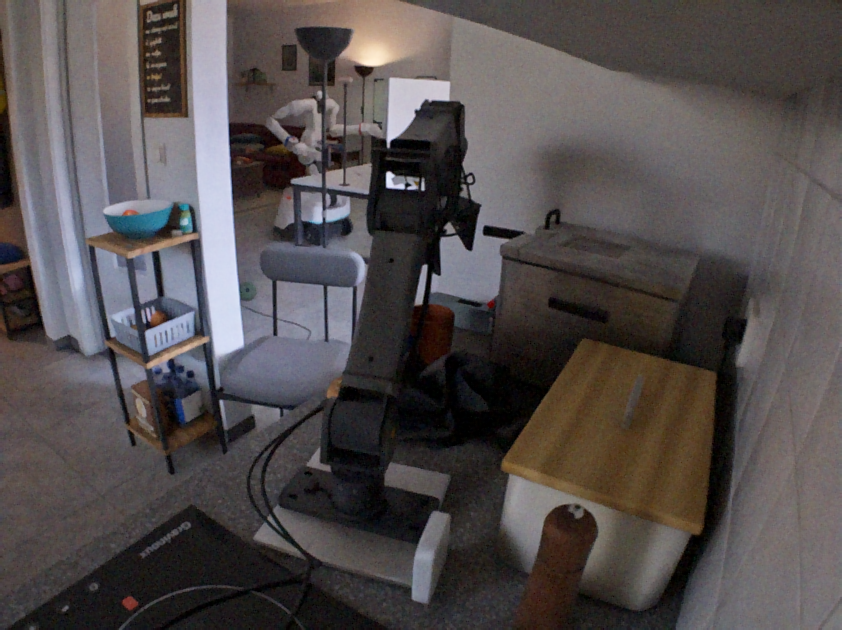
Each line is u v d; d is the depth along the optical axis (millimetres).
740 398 625
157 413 1823
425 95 3607
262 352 1929
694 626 393
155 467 1972
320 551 571
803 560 206
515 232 978
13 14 2034
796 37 262
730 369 851
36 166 2392
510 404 872
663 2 255
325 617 494
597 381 671
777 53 340
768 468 351
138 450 2055
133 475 1914
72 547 1540
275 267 2011
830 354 270
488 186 1189
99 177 2348
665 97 927
